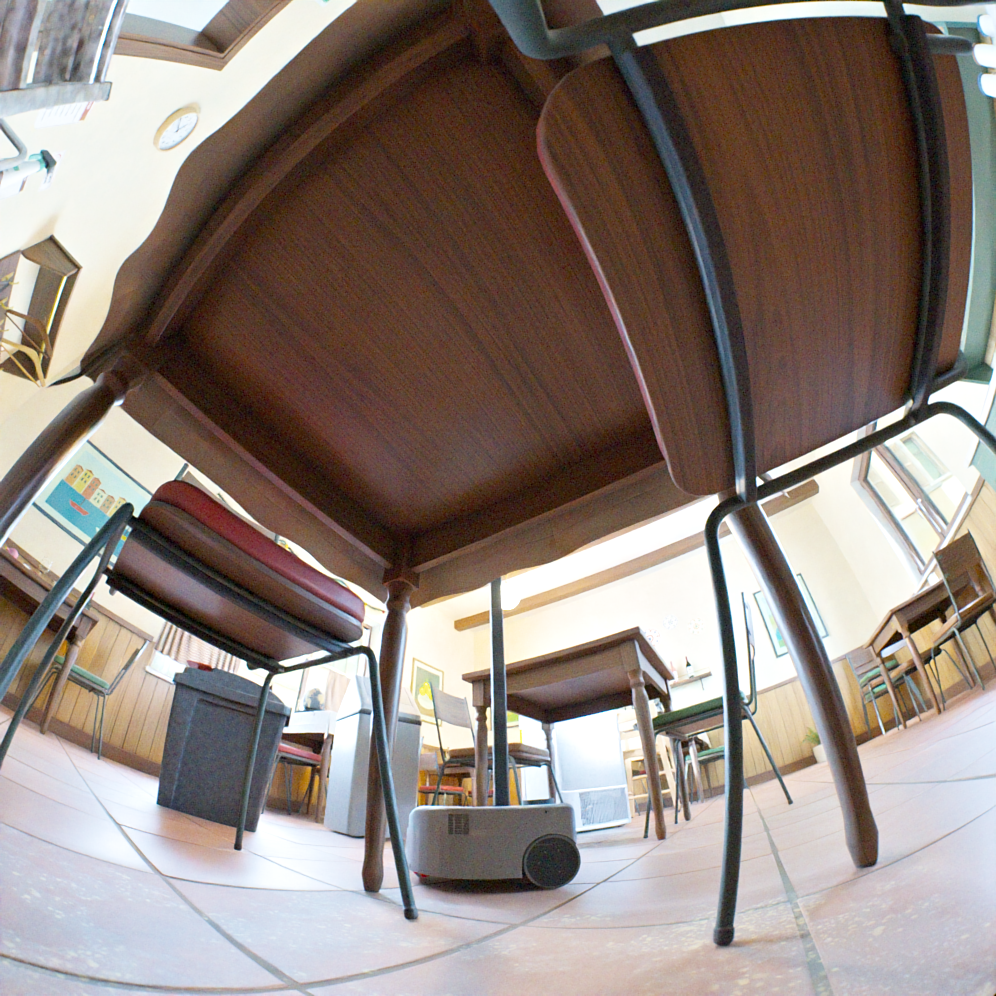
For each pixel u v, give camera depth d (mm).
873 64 80
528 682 1494
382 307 541
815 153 143
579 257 488
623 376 623
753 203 177
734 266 210
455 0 191
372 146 377
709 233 176
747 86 124
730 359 234
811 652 328
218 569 461
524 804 688
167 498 395
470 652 6134
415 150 385
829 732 270
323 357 594
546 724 1946
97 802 415
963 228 133
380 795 531
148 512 382
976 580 1240
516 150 387
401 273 505
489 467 765
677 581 4969
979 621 1283
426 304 540
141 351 453
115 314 407
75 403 346
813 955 82
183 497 404
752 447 286
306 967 145
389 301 535
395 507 843
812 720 2923
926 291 177
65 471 2091
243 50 1008
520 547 832
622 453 706
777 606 388
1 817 125
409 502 832
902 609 1564
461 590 865
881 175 136
